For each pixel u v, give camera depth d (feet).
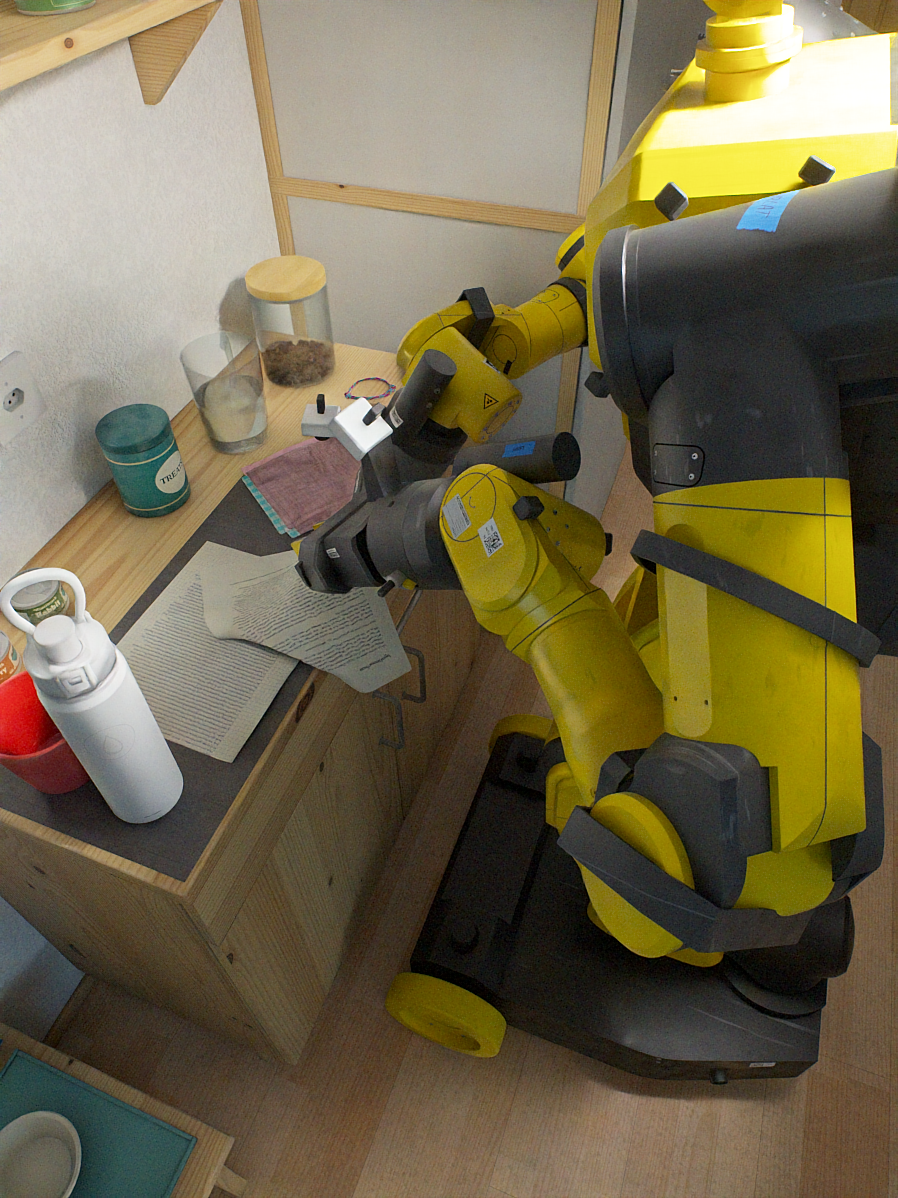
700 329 1.185
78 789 2.703
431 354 2.413
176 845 2.561
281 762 3.035
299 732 3.129
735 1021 4.054
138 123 3.425
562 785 3.275
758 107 1.581
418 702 4.370
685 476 1.209
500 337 2.732
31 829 2.610
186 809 2.646
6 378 3.074
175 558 3.449
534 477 1.887
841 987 4.665
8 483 3.262
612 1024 4.059
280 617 3.039
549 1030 4.256
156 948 3.332
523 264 4.249
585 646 1.606
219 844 2.592
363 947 4.886
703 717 1.205
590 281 1.759
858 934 4.867
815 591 1.146
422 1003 4.069
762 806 1.152
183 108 3.658
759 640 1.150
